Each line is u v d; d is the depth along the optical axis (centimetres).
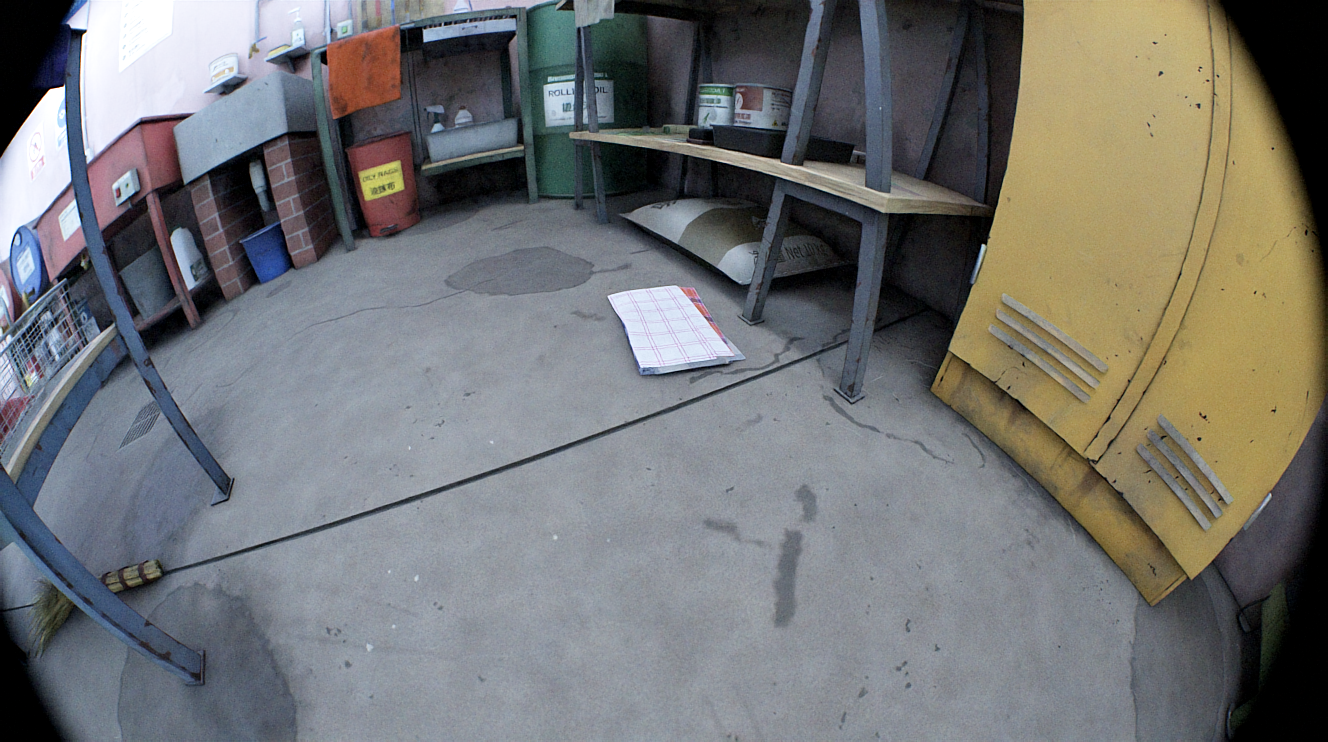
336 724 19.3
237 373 61.4
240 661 19.8
